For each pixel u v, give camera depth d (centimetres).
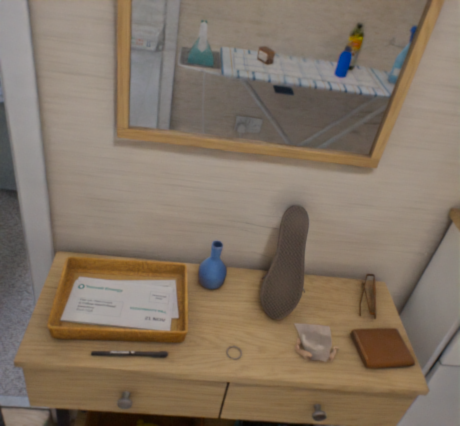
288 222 99.0
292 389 93.9
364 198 104.4
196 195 103.2
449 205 106.0
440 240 112.4
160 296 101.3
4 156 231.4
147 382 91.6
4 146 227.6
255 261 115.7
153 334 91.1
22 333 183.8
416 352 116.0
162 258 114.6
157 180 100.6
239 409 98.2
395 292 123.4
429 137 95.3
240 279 111.1
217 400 95.9
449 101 90.5
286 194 103.4
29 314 191.5
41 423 157.0
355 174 100.5
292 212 98.8
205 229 109.2
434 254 112.6
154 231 109.3
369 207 106.0
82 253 110.3
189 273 110.2
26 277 207.0
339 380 92.5
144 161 97.7
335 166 99.2
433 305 110.8
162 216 106.7
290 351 96.4
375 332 101.5
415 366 98.0
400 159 98.4
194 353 92.6
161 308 98.7
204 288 107.0
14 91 86.2
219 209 105.7
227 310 102.8
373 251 114.3
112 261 104.5
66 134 93.6
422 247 113.7
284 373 91.9
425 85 88.5
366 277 113.9
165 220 107.4
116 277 104.8
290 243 99.2
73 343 90.4
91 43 82.7
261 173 100.0
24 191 99.8
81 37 82.1
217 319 100.3
